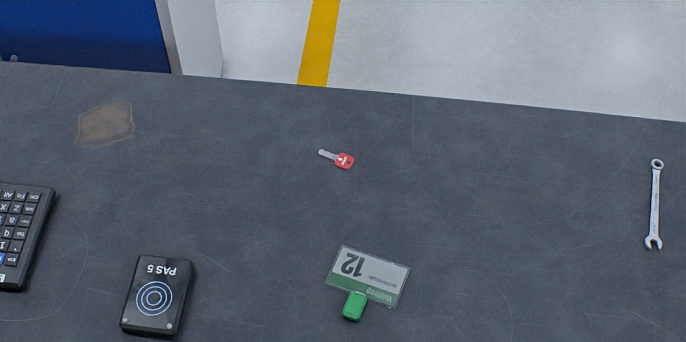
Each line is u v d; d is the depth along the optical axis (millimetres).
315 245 929
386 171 998
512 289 893
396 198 972
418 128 1043
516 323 866
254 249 925
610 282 898
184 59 1864
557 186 984
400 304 881
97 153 1014
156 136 1032
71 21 1706
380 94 1080
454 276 903
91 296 883
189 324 863
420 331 860
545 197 974
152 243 929
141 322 845
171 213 956
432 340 853
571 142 1029
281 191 978
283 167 1001
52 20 1703
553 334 857
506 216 956
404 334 858
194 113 1057
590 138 1034
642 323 864
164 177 990
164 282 876
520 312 874
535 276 903
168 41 1760
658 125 1050
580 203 968
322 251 924
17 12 1681
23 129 1039
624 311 874
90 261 912
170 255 919
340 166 1000
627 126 1048
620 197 974
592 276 903
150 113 1057
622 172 999
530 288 893
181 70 1842
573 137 1035
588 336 855
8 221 924
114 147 1020
